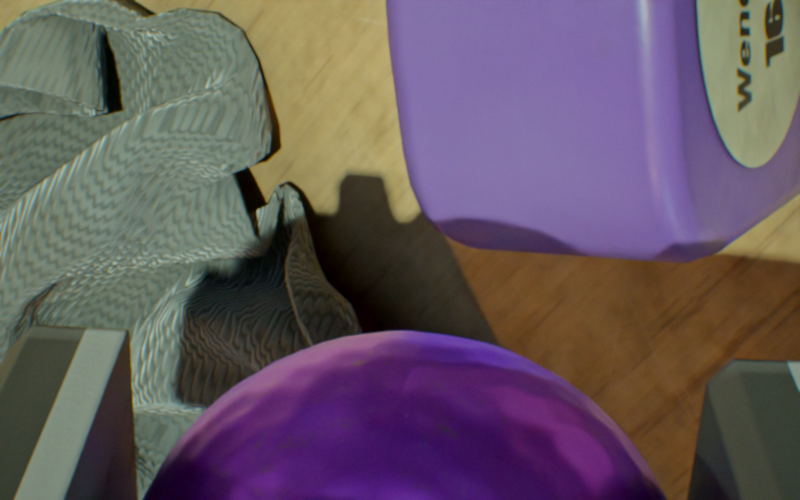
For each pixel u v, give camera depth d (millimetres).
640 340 286
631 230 211
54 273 296
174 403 302
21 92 309
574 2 202
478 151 215
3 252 300
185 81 311
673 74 202
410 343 126
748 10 222
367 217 307
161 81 313
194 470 120
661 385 286
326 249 312
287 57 307
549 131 209
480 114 212
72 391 120
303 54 305
